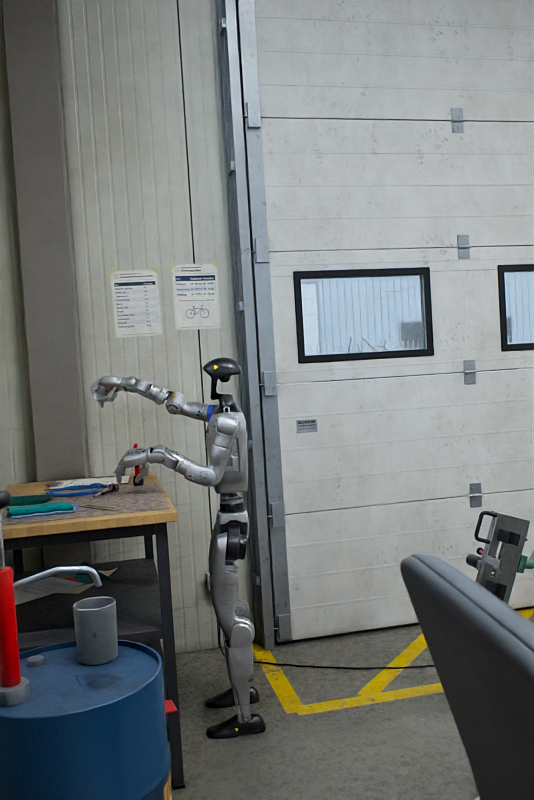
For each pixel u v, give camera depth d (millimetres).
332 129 3400
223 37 3327
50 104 3111
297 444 3405
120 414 3307
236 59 3256
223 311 3396
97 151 3254
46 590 2750
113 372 3295
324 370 3424
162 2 3298
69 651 1645
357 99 3422
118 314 3292
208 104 3355
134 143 3288
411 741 2477
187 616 3398
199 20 3337
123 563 3090
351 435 3461
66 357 3153
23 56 3082
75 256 3246
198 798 2219
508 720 716
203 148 3355
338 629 3474
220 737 2574
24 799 1313
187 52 3329
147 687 1418
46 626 2346
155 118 3305
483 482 3616
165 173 3321
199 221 3362
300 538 3421
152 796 1419
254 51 3310
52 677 1505
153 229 3316
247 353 3303
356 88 3420
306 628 3439
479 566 2447
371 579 3503
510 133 3596
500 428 3628
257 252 3319
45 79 3104
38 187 3109
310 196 3386
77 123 3234
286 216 3364
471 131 3551
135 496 2548
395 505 3519
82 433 3179
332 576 3460
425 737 2498
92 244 3260
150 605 2497
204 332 3380
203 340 3379
